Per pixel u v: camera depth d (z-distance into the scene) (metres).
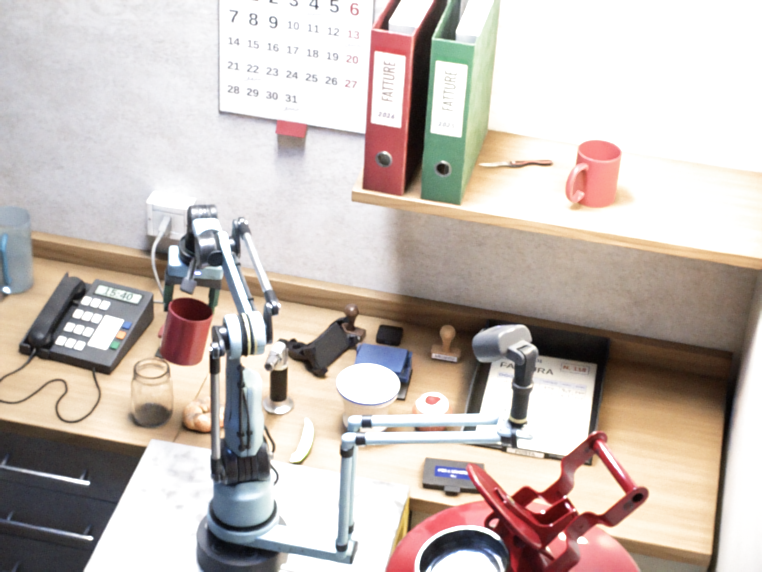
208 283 3.001
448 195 3.039
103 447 3.204
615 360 3.478
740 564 2.561
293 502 3.020
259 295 3.591
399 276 3.521
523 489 1.960
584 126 3.235
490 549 1.942
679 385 3.421
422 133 3.145
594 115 3.217
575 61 3.164
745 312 3.384
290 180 3.450
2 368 3.346
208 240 2.821
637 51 3.125
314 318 3.541
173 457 3.101
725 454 3.377
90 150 3.518
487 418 2.652
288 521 2.979
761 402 2.693
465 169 3.026
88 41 3.374
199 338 3.028
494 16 3.066
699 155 3.215
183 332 3.012
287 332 3.495
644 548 3.047
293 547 2.808
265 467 2.763
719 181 3.167
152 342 3.442
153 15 3.309
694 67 3.118
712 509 3.119
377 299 3.529
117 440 3.188
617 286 3.417
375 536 2.959
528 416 2.643
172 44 3.335
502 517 1.821
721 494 3.288
